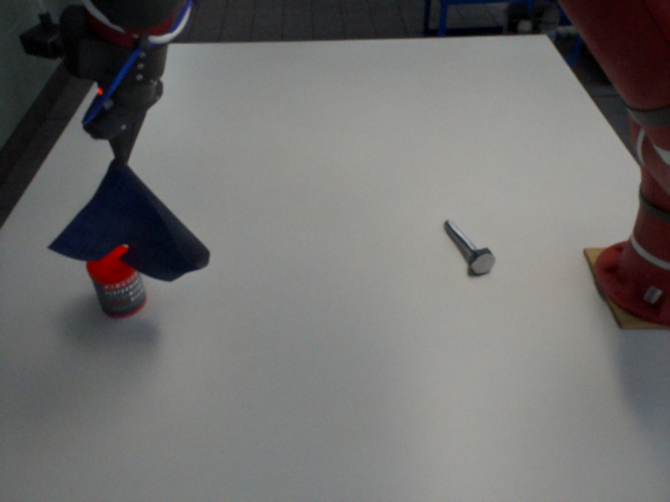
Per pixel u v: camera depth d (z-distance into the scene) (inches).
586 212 48.79
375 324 40.09
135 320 40.75
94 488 31.86
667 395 35.60
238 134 59.09
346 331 39.67
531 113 61.16
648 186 37.24
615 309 40.25
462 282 42.95
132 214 33.86
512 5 132.77
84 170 54.67
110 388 36.61
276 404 35.50
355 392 36.04
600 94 130.26
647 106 23.85
